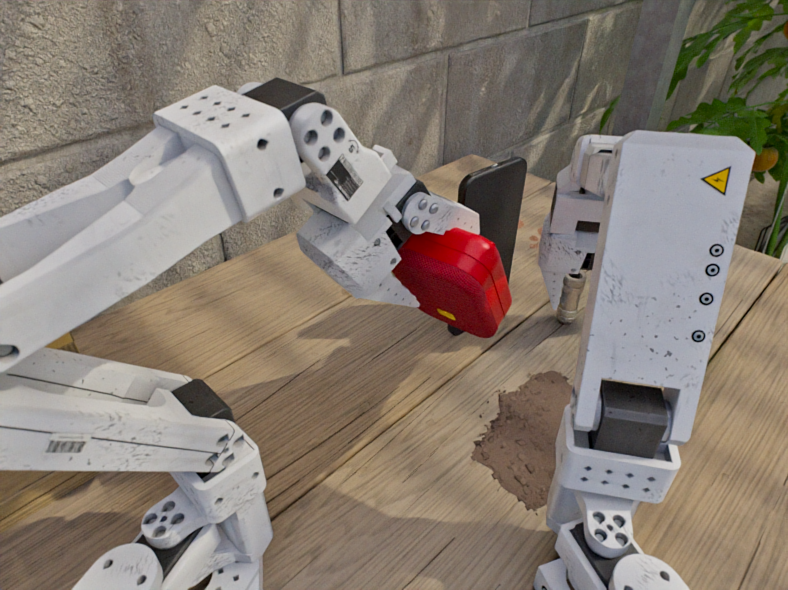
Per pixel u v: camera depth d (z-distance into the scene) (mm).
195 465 241
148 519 282
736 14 910
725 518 361
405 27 701
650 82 797
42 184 478
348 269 274
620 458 266
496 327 368
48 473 364
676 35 766
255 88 227
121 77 487
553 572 310
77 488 379
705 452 403
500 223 466
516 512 364
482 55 835
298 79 620
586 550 277
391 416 431
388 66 714
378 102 722
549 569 312
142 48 489
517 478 384
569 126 1133
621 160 234
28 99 444
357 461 397
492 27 823
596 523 276
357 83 684
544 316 533
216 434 242
